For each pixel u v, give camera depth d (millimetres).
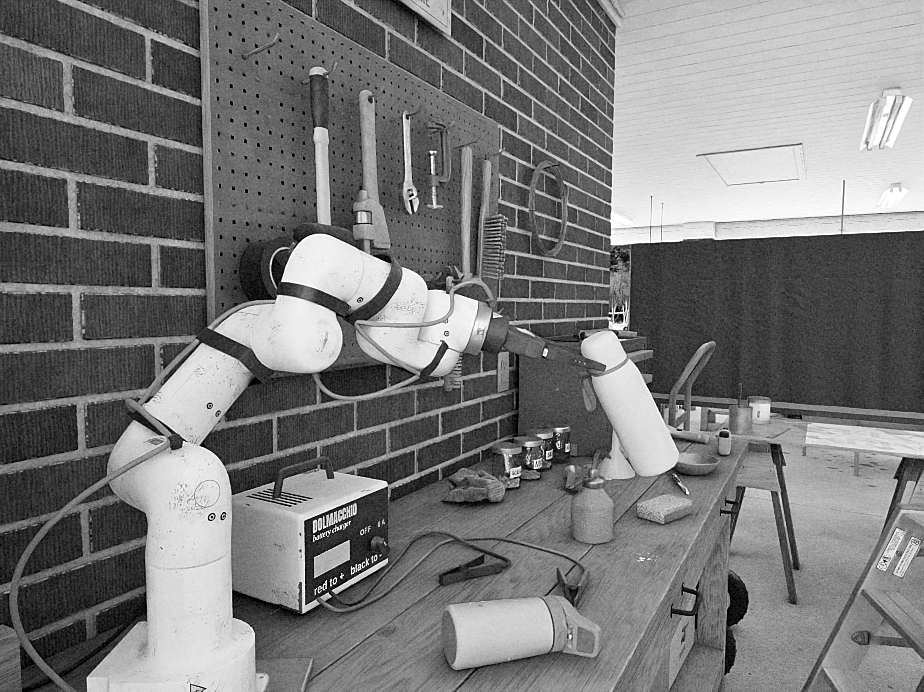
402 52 1343
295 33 1048
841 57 3082
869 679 2203
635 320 3794
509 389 1883
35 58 728
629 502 1382
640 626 848
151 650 608
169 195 886
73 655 770
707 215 8466
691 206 7707
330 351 703
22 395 730
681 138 4584
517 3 1817
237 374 755
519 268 1907
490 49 1688
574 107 2265
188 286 916
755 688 2147
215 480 606
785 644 2428
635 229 9789
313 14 1115
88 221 787
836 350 3273
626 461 1600
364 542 962
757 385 3477
